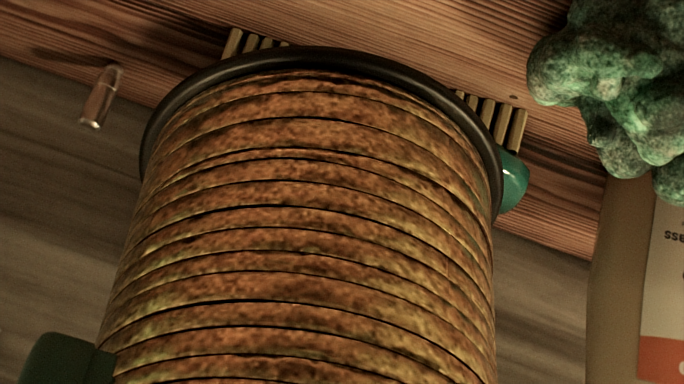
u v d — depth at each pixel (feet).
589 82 0.987
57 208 1.508
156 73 1.476
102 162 1.554
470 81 1.256
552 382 1.591
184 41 1.364
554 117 1.281
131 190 1.547
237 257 0.473
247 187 0.506
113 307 0.512
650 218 1.255
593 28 0.940
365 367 0.436
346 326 0.447
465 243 0.537
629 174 1.075
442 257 0.510
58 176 1.528
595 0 0.968
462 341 0.487
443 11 1.134
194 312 0.457
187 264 0.482
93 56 1.481
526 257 1.669
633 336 1.193
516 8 1.092
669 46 0.941
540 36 1.128
